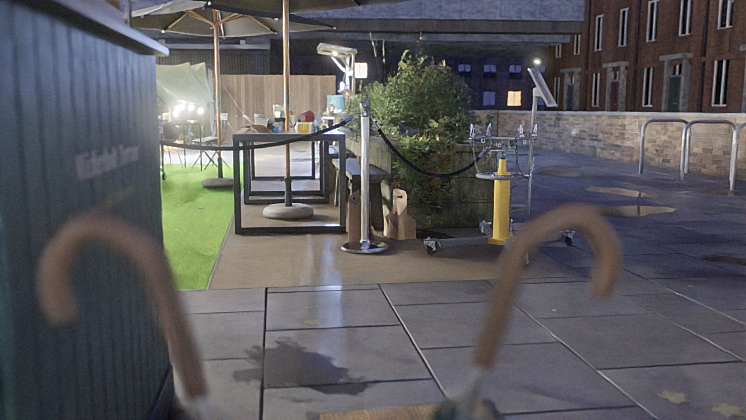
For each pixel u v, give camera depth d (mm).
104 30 1400
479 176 4351
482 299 3353
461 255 4353
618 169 10553
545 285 3621
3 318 897
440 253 4411
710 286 3611
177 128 10858
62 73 1145
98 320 1344
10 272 904
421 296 3404
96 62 1372
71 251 577
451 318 3049
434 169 5156
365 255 4345
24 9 974
